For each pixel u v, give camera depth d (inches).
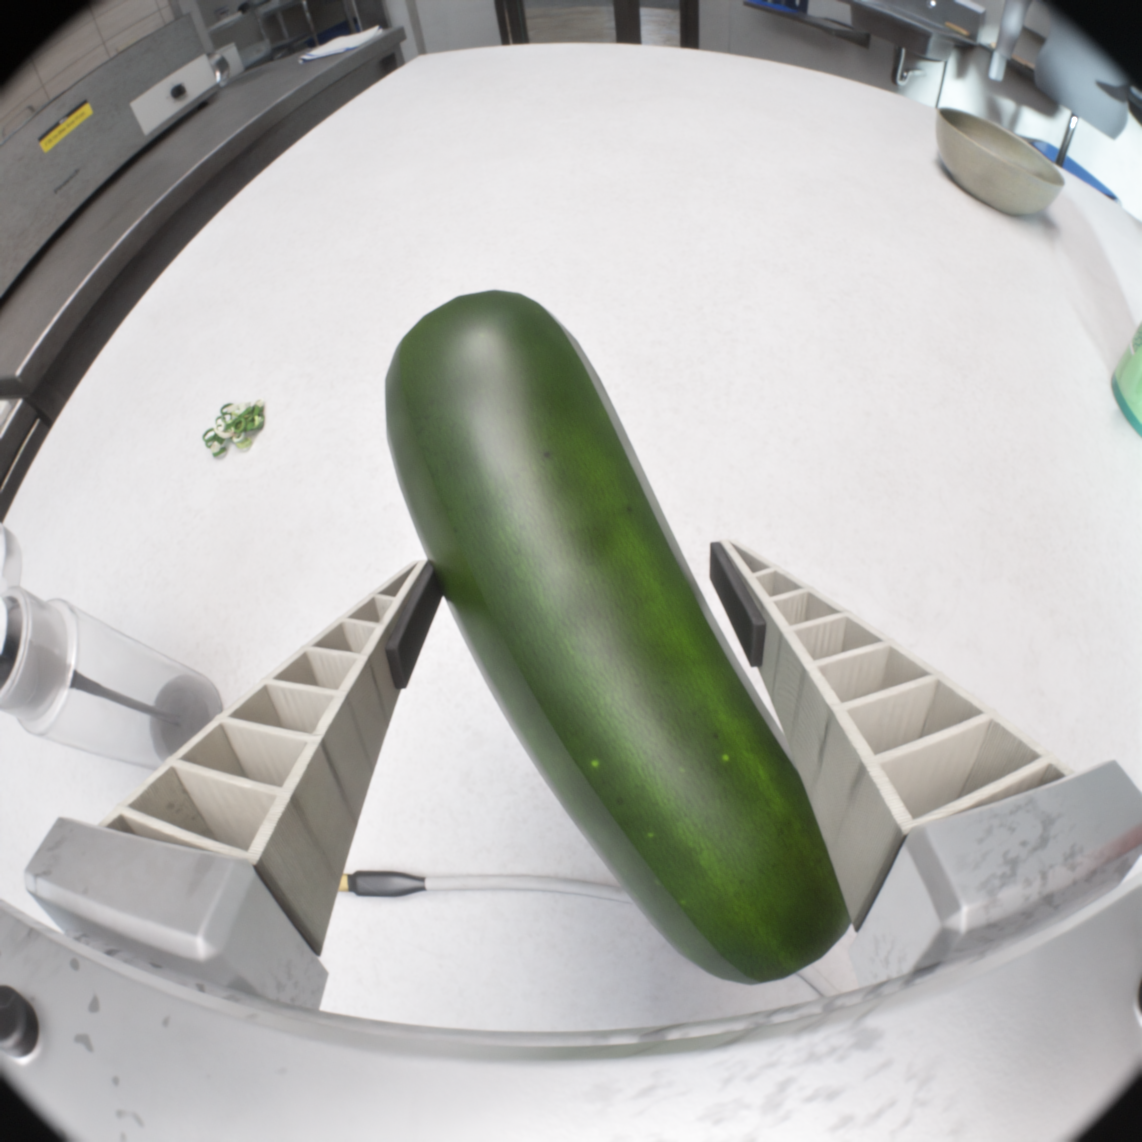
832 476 10.58
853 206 14.38
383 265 14.40
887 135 17.04
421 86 21.59
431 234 14.79
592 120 17.51
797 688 2.81
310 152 19.33
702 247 13.56
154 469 12.38
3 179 14.20
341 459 11.71
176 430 12.82
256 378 13.12
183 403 13.20
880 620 9.41
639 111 17.73
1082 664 8.53
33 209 18.10
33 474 13.35
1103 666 8.43
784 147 16.11
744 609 3.53
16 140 13.23
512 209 14.95
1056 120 36.28
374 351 12.92
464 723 9.38
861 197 14.63
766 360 11.83
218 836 2.40
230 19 62.50
